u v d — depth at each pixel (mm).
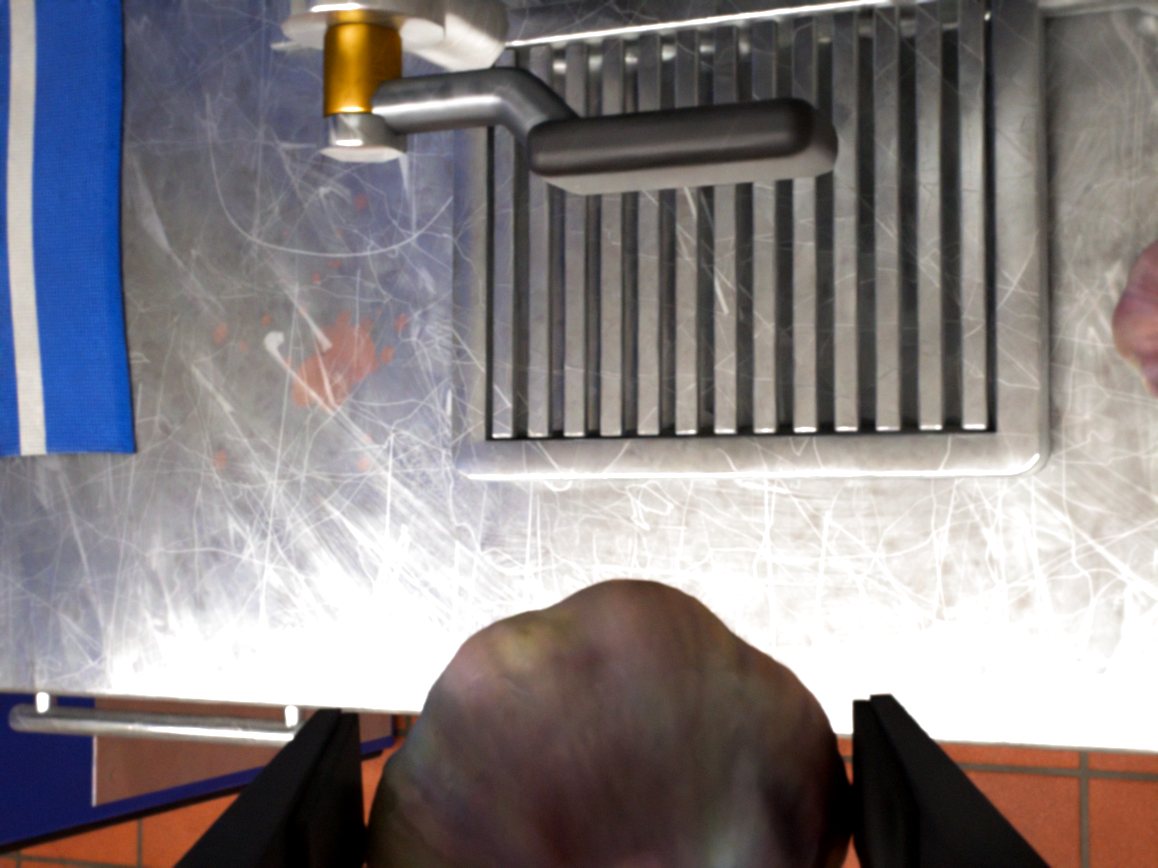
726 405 487
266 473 573
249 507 575
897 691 485
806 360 478
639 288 500
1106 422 466
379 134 292
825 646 494
